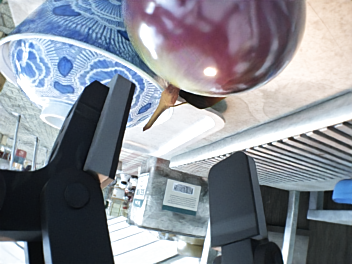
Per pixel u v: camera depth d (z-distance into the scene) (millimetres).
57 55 105
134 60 109
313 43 154
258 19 68
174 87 117
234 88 90
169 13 72
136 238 8838
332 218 664
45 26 99
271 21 70
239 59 76
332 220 680
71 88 112
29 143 7278
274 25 71
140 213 786
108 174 55
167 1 71
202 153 442
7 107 3637
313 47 158
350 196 447
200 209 821
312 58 169
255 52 75
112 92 69
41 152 8969
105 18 109
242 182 96
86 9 108
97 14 108
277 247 82
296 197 726
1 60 129
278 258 76
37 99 127
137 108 133
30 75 112
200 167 514
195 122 334
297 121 246
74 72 108
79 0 111
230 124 327
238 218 89
